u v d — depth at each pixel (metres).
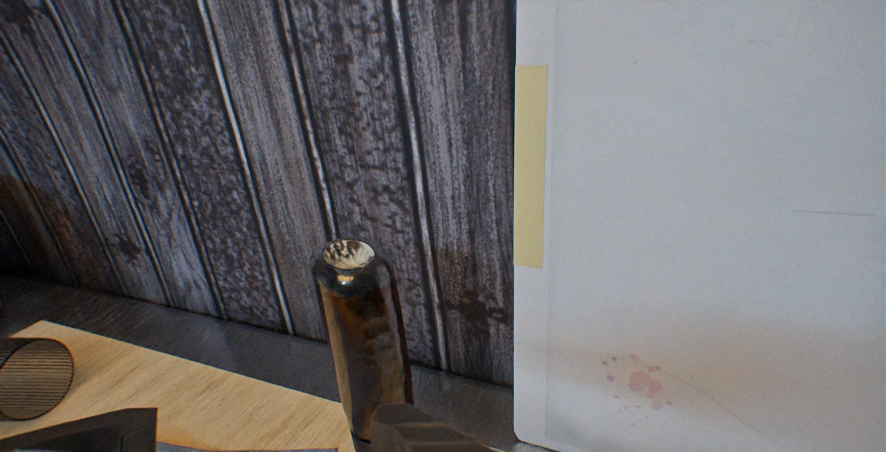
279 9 0.448
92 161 0.650
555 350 0.399
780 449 0.349
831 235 0.304
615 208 0.351
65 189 0.703
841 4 0.278
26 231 0.791
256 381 0.535
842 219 0.300
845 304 0.311
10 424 0.526
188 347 0.602
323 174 0.504
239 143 0.535
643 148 0.333
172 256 0.663
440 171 0.445
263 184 0.546
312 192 0.521
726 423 0.359
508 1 0.366
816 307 0.317
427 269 0.497
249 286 0.625
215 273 0.641
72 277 0.797
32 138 0.683
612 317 0.373
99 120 0.610
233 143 0.539
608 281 0.367
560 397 0.409
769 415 0.346
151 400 0.529
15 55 0.621
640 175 0.339
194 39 0.503
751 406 0.349
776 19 0.288
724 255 0.330
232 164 0.552
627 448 0.396
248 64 0.488
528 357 0.411
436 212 0.464
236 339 0.605
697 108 0.315
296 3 0.438
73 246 0.759
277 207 0.551
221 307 0.665
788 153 0.302
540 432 0.426
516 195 0.378
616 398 0.389
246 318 0.653
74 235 0.745
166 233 0.648
